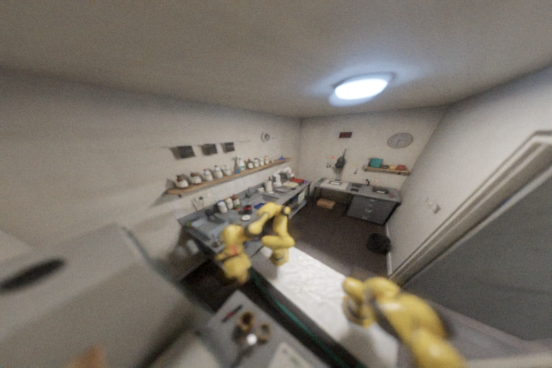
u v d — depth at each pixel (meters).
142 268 0.424
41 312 0.295
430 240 1.099
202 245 1.631
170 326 0.579
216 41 0.438
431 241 1.097
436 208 1.149
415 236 1.342
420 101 1.443
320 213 2.858
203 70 0.629
